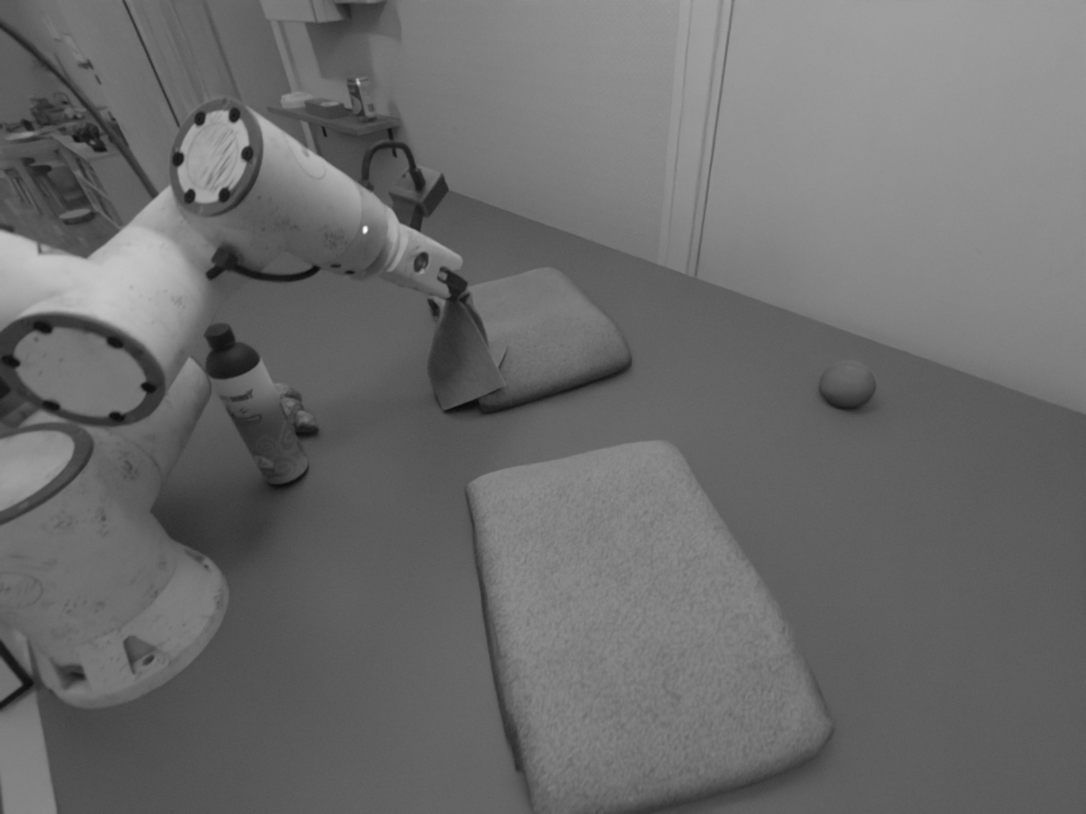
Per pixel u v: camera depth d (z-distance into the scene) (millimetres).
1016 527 572
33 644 452
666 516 529
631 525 523
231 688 484
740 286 1109
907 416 711
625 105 1095
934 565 543
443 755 434
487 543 513
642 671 418
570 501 537
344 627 523
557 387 767
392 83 1594
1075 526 570
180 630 492
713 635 438
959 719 437
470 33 1293
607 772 385
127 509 448
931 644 483
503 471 596
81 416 334
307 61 1866
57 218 4209
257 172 353
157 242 378
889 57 773
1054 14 650
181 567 508
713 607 459
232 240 389
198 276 387
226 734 455
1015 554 548
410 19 1414
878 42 774
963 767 412
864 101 817
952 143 769
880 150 832
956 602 512
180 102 2624
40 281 309
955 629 492
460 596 542
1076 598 510
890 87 788
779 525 589
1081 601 508
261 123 360
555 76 1181
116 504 436
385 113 1690
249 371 572
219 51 2623
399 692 474
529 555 505
